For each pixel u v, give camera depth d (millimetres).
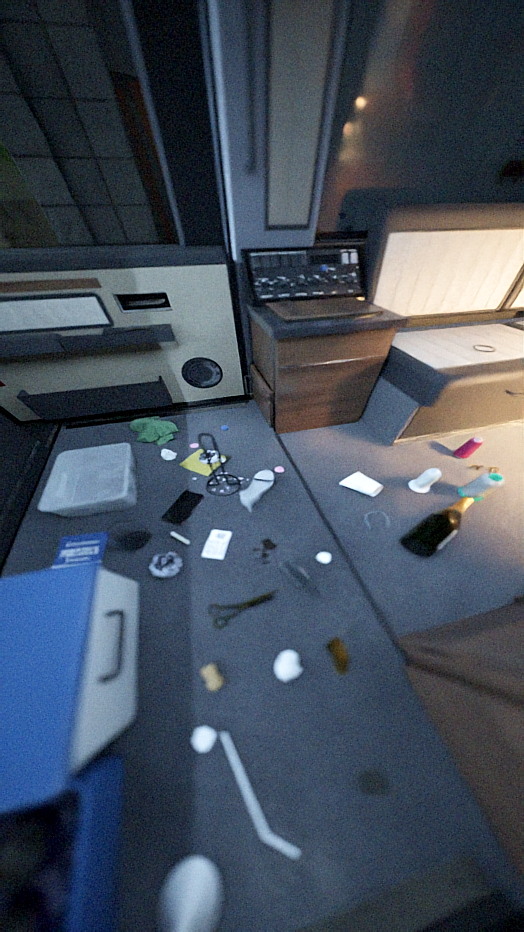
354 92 607
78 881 301
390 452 1005
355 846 383
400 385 874
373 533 754
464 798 414
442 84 623
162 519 781
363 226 862
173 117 571
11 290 745
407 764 440
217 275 828
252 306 836
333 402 999
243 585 652
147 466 960
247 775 432
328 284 842
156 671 531
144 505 832
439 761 442
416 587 645
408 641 505
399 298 926
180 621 596
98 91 536
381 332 775
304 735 465
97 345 862
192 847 384
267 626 587
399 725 473
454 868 369
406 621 592
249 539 743
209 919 337
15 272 714
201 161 639
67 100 539
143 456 999
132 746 457
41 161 604
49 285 754
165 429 1058
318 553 711
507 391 808
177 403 1256
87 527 775
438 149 730
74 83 523
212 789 422
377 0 506
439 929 337
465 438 1063
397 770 435
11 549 738
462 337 943
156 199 701
